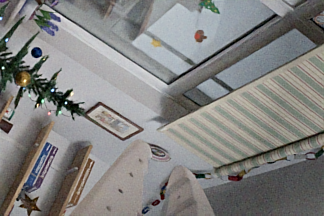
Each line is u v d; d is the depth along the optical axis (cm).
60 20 210.6
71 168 280.1
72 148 292.7
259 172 225.4
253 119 183.4
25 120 289.1
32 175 253.6
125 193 13.4
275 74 157.3
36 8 209.0
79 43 225.4
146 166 15.0
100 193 12.9
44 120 286.5
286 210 192.2
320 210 173.4
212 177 240.1
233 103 181.8
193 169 252.7
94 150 289.1
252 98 174.2
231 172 214.9
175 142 238.2
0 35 231.6
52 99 183.2
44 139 264.7
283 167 211.6
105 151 283.2
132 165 14.6
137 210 13.1
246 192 226.9
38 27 220.6
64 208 251.0
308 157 197.5
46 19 210.1
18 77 167.4
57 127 286.2
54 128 289.3
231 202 233.4
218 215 236.8
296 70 152.5
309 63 147.3
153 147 248.0
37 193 271.5
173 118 227.0
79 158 277.4
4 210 243.2
